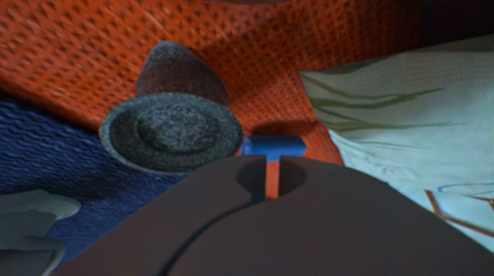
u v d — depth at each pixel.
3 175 0.200
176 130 0.099
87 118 0.176
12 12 0.109
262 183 0.092
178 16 0.127
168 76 0.111
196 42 0.143
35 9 0.110
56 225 0.326
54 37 0.122
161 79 0.108
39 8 0.110
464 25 0.129
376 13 0.158
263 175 0.092
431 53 0.094
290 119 0.248
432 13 0.141
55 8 0.111
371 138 0.134
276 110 0.227
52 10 0.112
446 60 0.090
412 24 0.175
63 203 0.256
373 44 0.183
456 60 0.088
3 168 0.192
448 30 0.139
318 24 0.154
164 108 0.088
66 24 0.118
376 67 0.106
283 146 0.224
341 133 0.140
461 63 0.086
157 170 0.100
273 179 0.421
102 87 0.154
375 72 0.105
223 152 0.110
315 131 0.287
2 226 0.210
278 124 0.251
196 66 0.137
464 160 0.120
